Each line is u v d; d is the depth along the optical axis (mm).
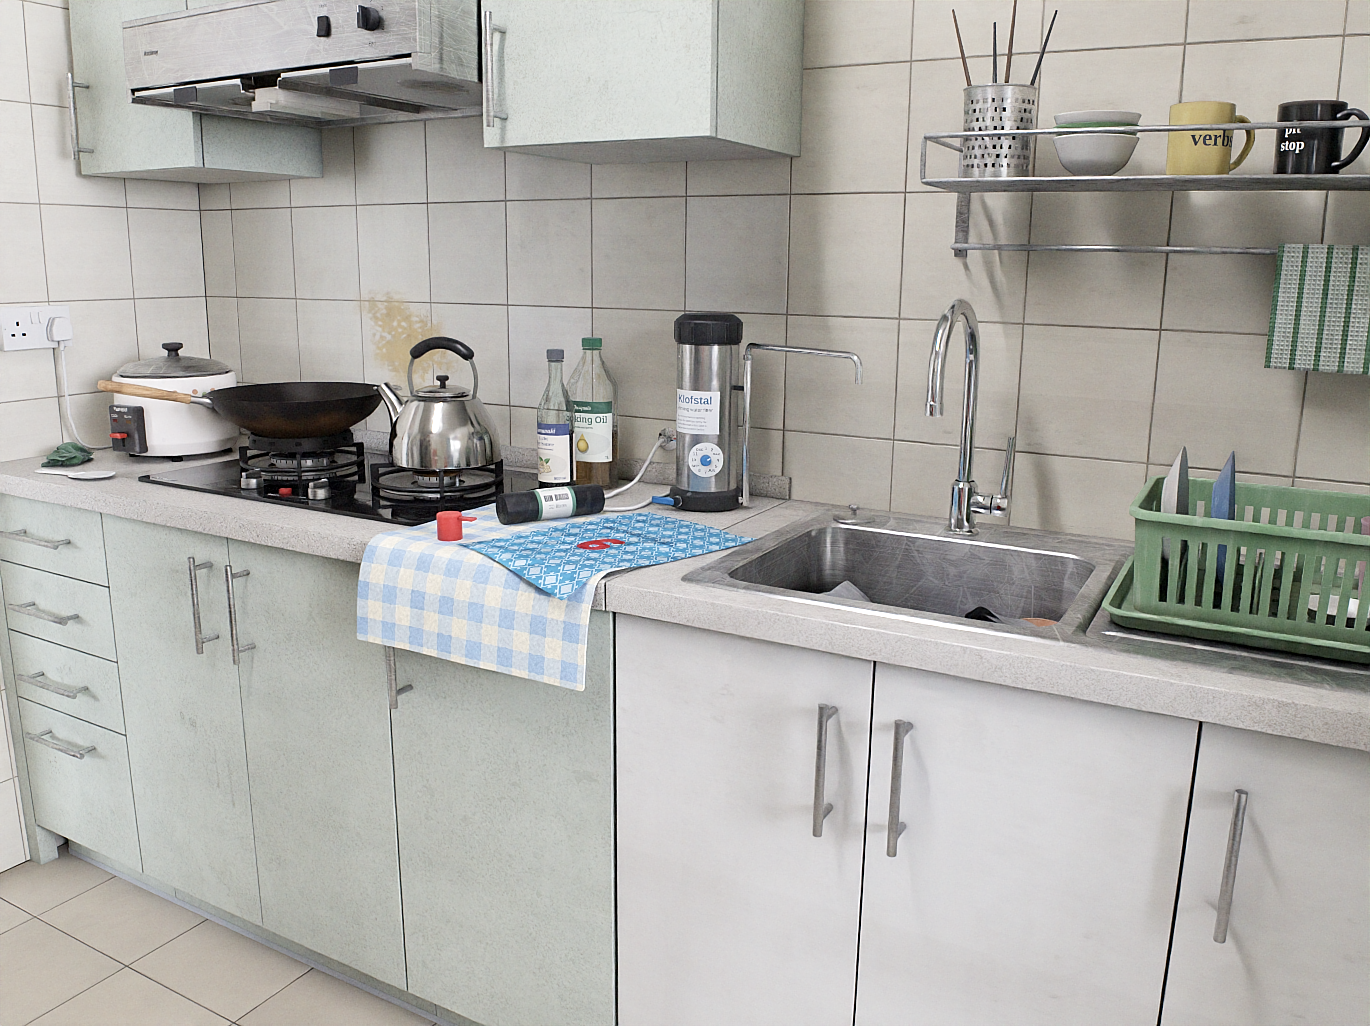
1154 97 1526
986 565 1616
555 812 1543
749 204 1855
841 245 1790
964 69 1511
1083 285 1620
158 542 1879
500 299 2146
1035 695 1178
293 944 2013
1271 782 1075
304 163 2263
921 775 1260
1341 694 1050
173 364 2180
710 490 1803
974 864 1248
